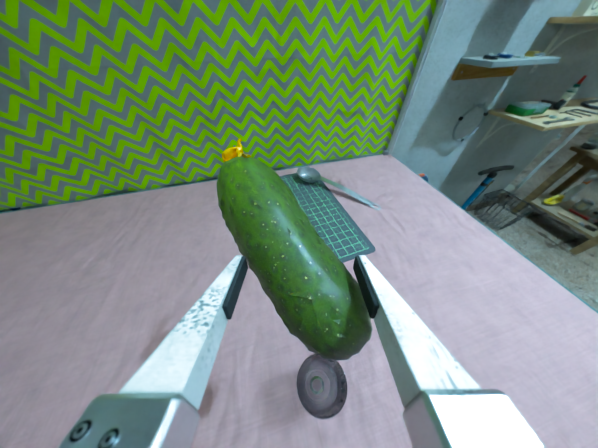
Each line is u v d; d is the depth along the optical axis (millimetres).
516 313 381
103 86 479
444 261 467
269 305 398
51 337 361
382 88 670
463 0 643
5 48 400
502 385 306
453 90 870
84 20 401
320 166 790
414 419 51
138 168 630
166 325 374
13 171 547
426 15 547
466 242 507
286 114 644
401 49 596
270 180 109
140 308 397
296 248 93
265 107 616
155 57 468
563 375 314
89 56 439
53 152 549
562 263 1371
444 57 757
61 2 380
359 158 833
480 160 1291
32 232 550
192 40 460
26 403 298
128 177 646
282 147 728
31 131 504
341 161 817
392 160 817
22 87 447
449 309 388
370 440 267
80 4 385
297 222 102
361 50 572
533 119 886
